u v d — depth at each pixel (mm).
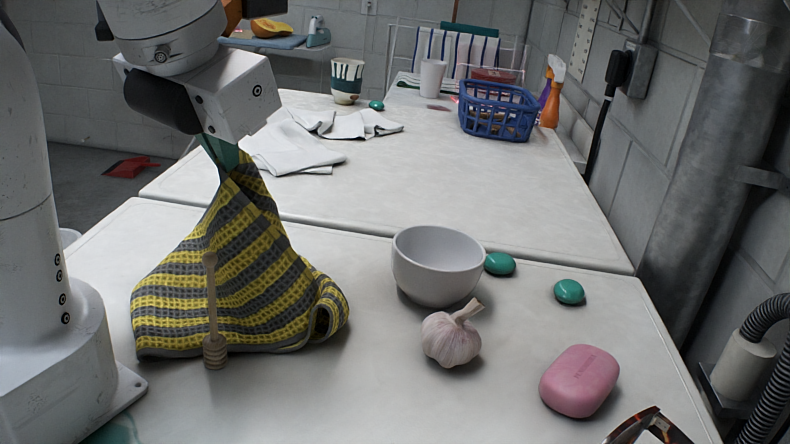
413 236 602
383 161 941
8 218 289
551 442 412
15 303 310
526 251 702
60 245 342
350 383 450
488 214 792
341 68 1200
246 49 2987
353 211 749
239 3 376
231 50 365
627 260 710
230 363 454
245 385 433
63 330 346
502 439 411
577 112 1568
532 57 2510
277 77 3041
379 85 2988
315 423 406
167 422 386
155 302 483
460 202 819
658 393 473
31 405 312
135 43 322
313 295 495
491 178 928
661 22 1013
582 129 1440
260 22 2524
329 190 804
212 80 341
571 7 1825
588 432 424
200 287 513
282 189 788
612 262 700
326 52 2942
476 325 544
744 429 508
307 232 680
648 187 998
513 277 637
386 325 528
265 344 472
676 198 647
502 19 2743
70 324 353
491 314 564
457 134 1143
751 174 584
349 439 396
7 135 270
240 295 485
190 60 348
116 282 535
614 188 1185
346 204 767
